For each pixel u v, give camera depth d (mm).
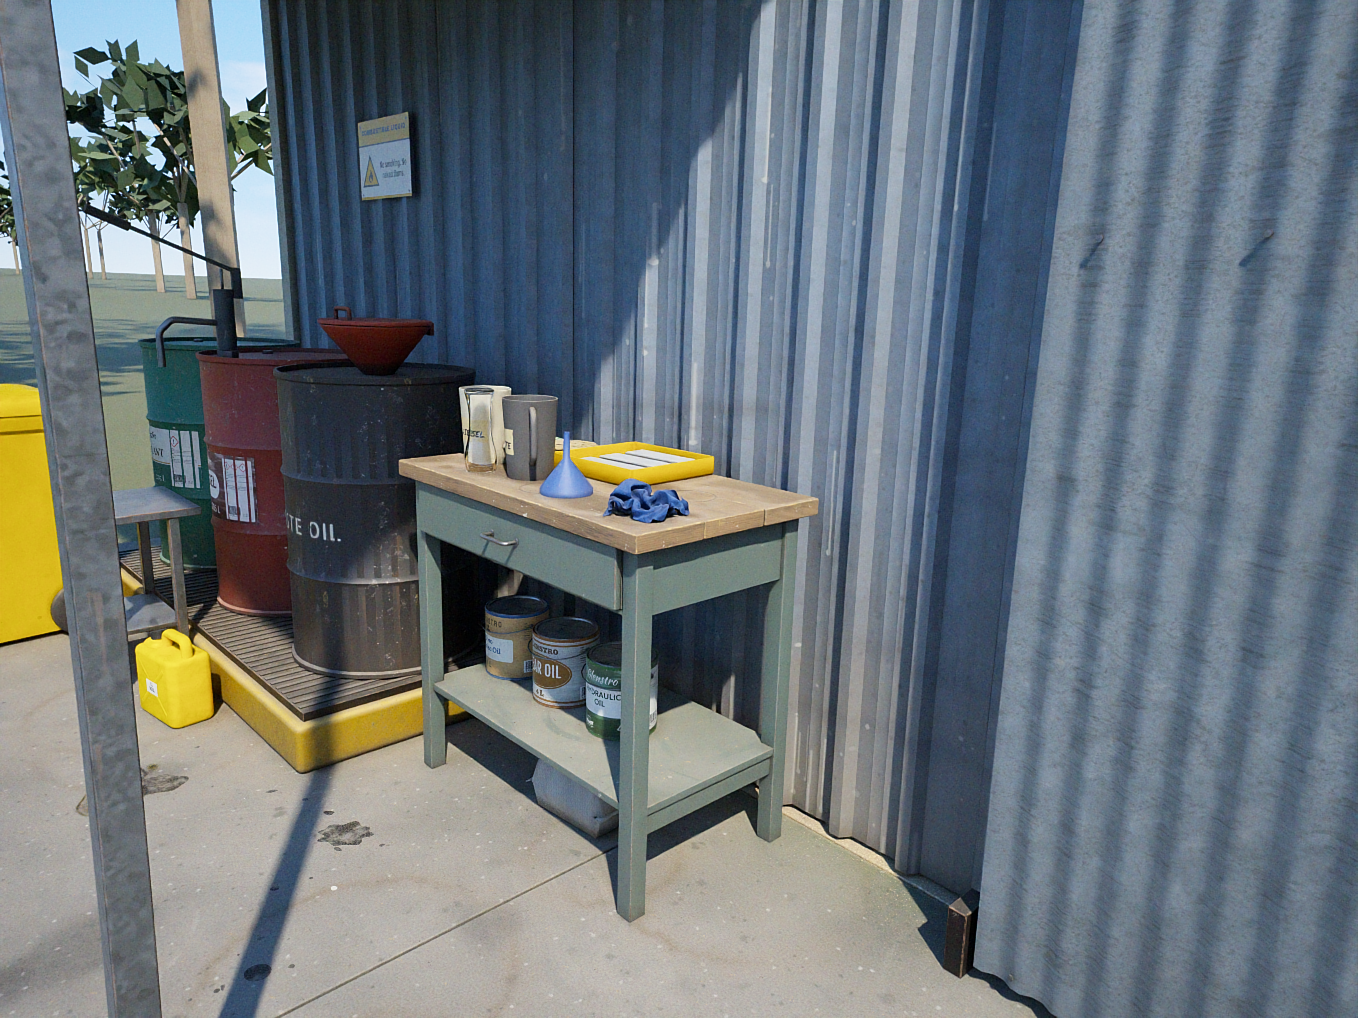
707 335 2429
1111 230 1466
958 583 1983
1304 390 1312
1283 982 1437
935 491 1961
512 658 2548
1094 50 1456
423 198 3380
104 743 1134
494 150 2986
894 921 2015
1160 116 1408
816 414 2201
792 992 1804
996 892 1780
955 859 2081
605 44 2533
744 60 2223
